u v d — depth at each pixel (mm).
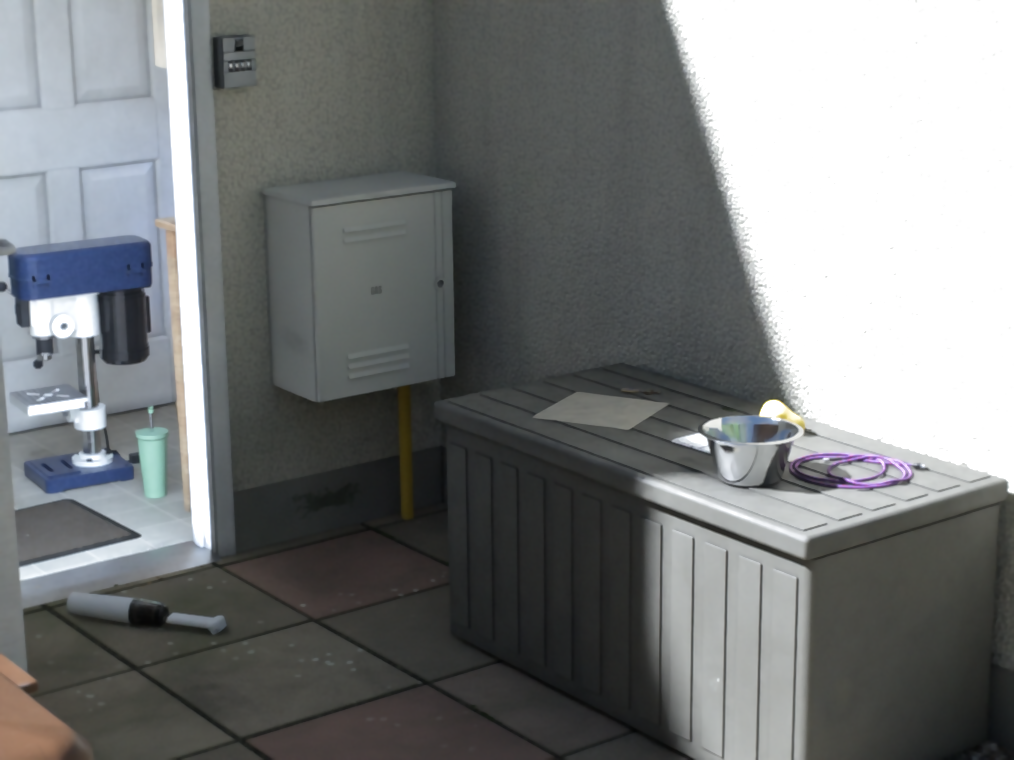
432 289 5039
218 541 5077
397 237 4942
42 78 5988
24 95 5969
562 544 4131
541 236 4933
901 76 3914
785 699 3656
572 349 4908
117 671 4396
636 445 4050
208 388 4976
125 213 6246
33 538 5223
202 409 5013
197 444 5055
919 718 3823
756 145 4271
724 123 4340
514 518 4255
